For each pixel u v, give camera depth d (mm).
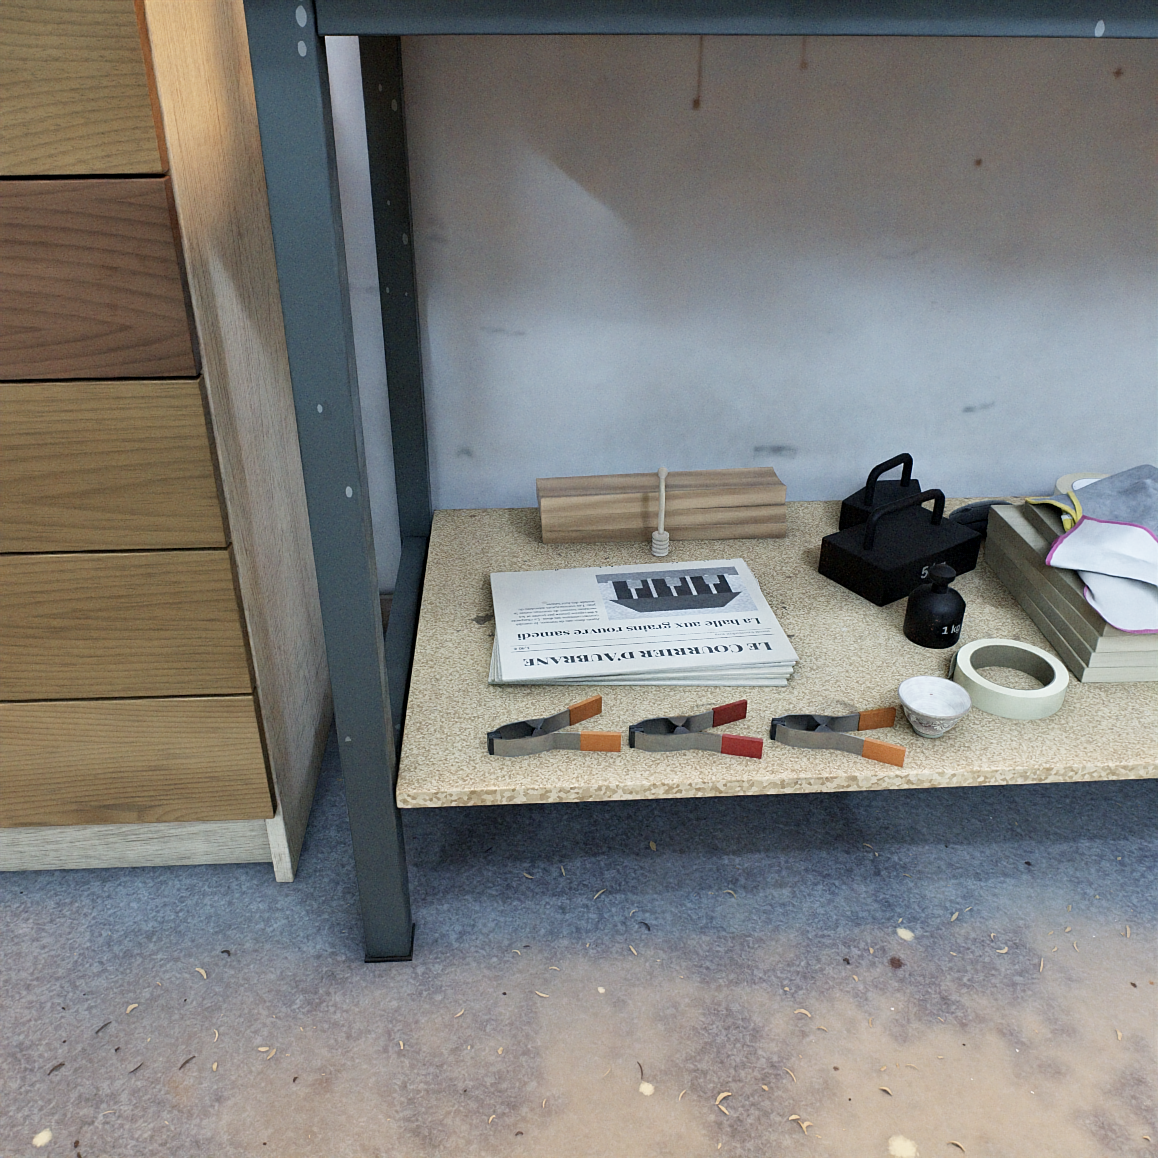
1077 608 1046
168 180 738
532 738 927
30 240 742
